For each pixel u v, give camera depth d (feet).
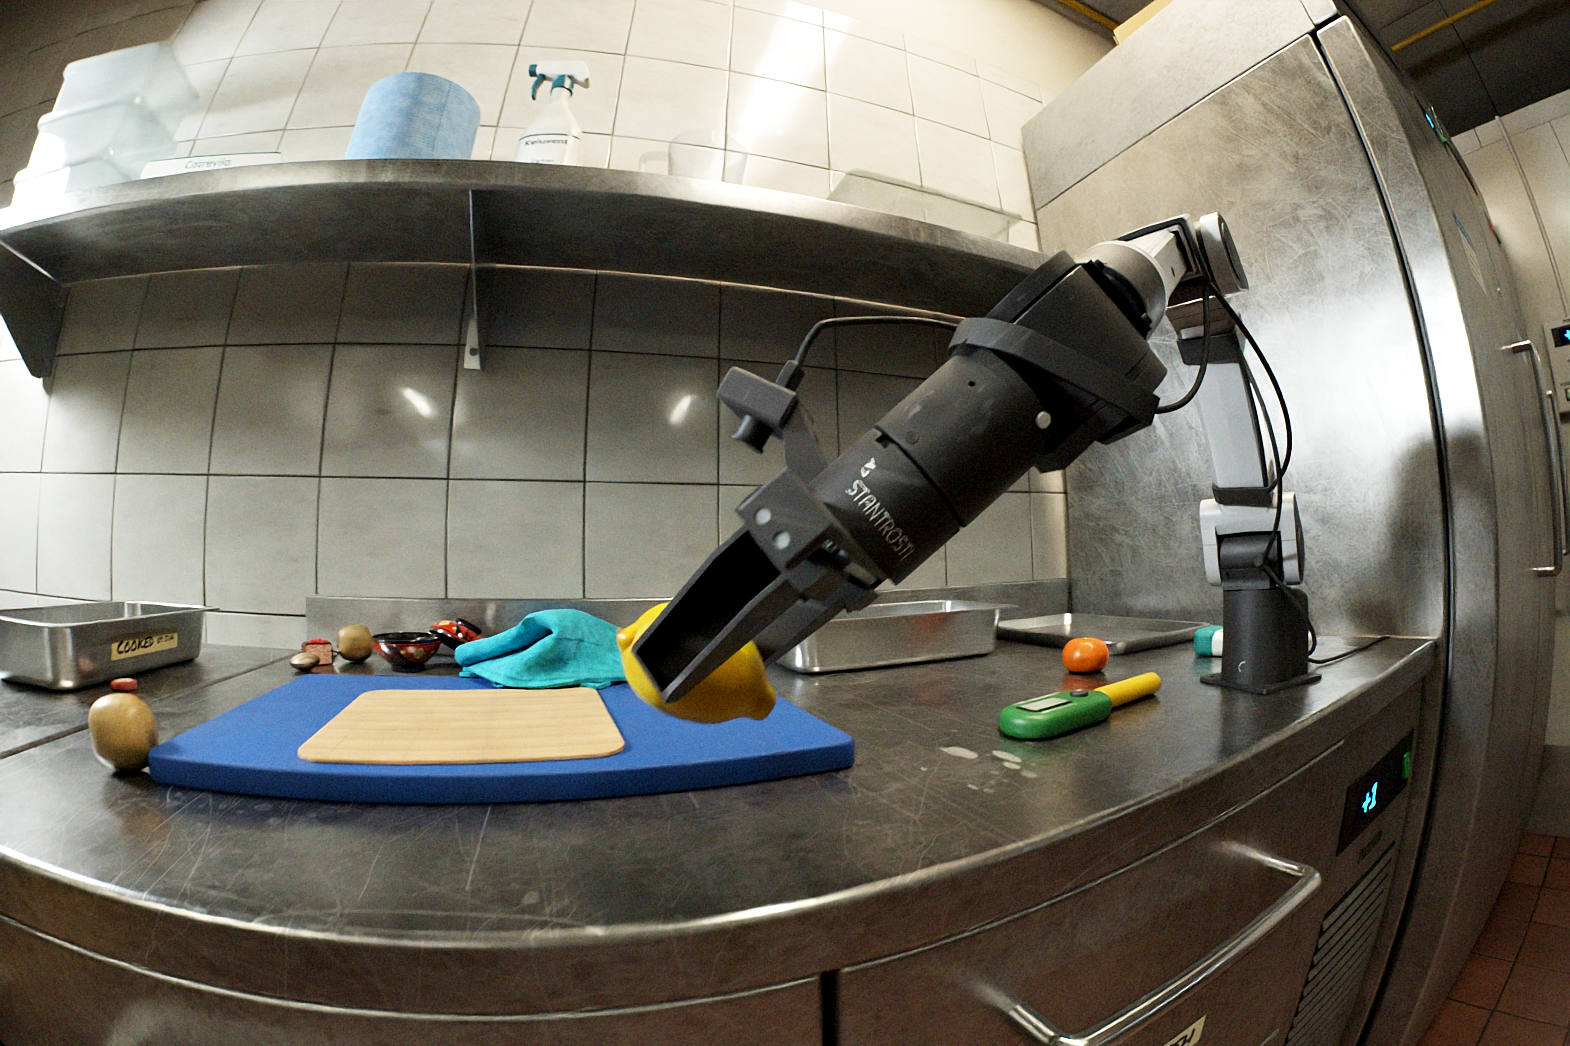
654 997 0.604
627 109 3.108
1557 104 2.371
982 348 0.787
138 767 0.675
